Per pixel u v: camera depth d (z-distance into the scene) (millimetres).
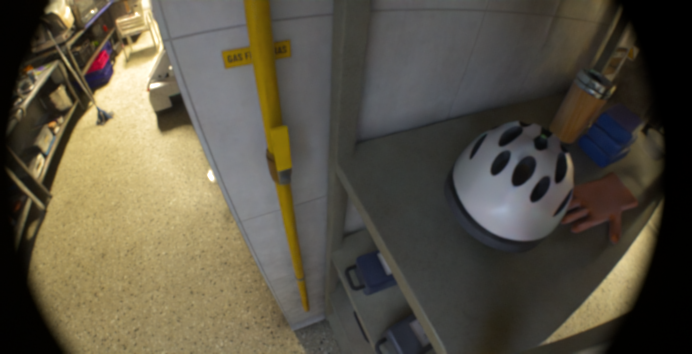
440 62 469
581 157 522
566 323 1411
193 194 2064
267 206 572
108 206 1927
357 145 515
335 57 356
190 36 285
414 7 369
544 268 348
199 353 1306
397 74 452
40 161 1895
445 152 511
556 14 487
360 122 501
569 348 132
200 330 1395
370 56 406
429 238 385
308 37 346
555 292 321
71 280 1472
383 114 510
